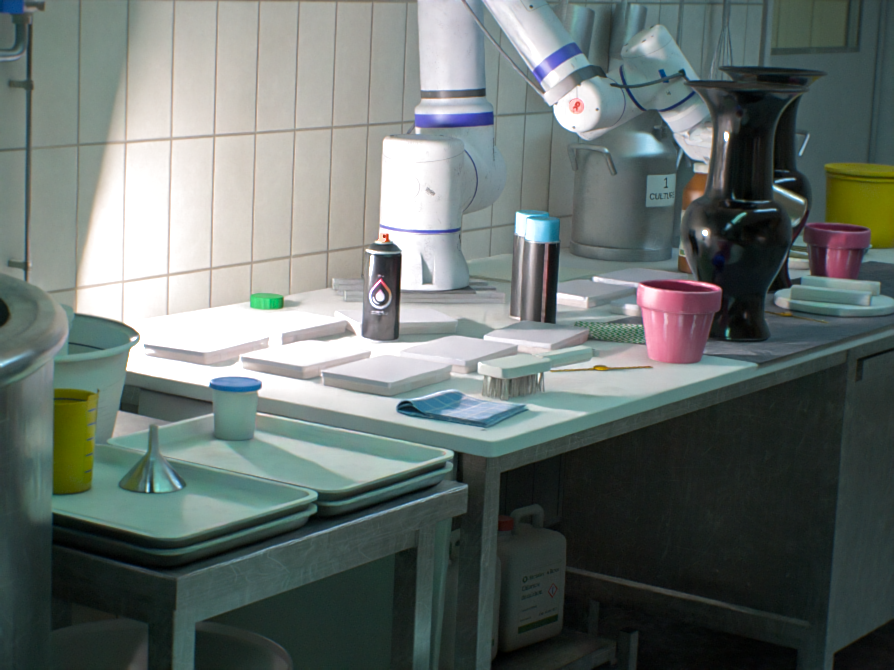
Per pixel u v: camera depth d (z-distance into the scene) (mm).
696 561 4425
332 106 4279
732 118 3801
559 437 3145
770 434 4294
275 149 4149
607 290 4250
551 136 4984
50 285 3692
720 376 3556
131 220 3838
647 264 4782
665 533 4458
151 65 3826
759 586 4349
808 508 4266
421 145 4080
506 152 4834
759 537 4336
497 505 3084
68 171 3690
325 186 4297
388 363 3404
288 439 3081
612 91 4051
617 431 3362
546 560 4278
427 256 4118
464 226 4734
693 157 4266
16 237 3609
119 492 2747
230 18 3986
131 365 3406
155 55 3831
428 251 4116
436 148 4084
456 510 2939
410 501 2850
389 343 3695
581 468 4554
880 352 4252
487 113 4268
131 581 2506
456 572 4022
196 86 3933
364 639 3163
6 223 3585
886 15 6828
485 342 3625
